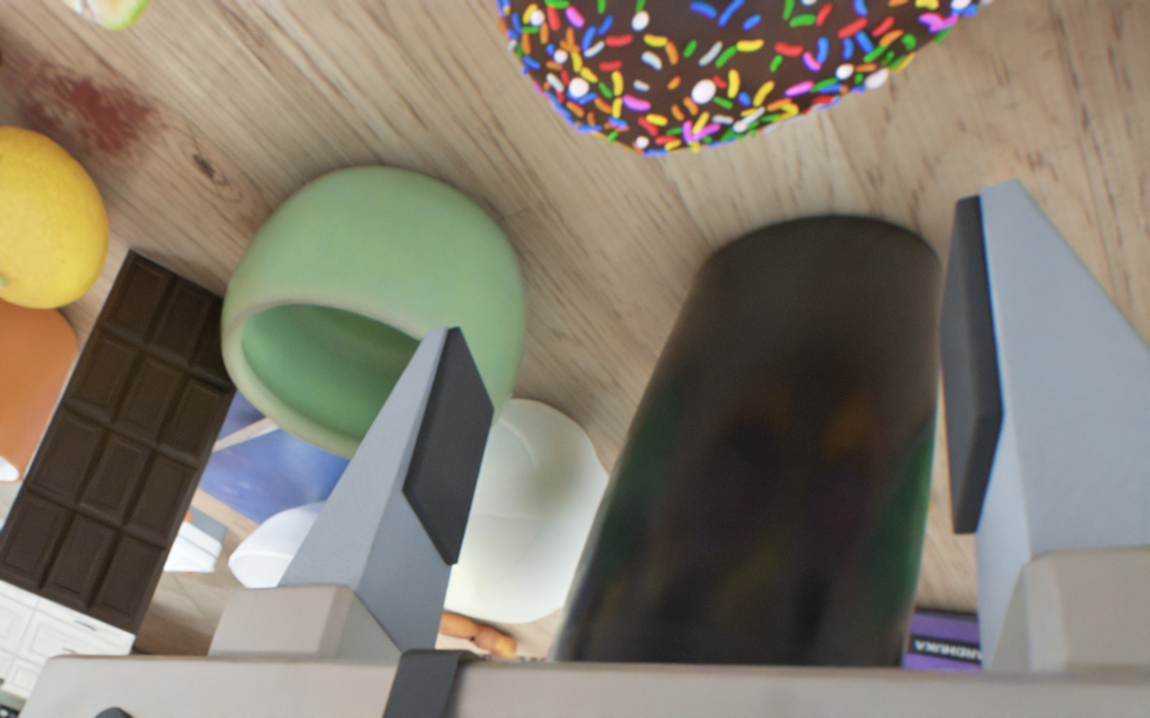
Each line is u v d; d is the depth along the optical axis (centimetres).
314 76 24.8
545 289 29.8
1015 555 6.5
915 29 14.3
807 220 23.0
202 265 36.0
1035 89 18.3
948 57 18.3
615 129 18.5
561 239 27.3
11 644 446.6
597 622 21.8
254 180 29.9
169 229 34.4
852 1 14.2
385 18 22.2
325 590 9.3
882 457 20.1
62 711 8.9
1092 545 5.8
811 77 15.6
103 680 8.8
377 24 22.5
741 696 5.2
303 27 23.4
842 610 19.1
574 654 22.1
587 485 33.9
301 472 52.4
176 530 35.9
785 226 23.3
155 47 25.9
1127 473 6.0
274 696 7.3
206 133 28.5
